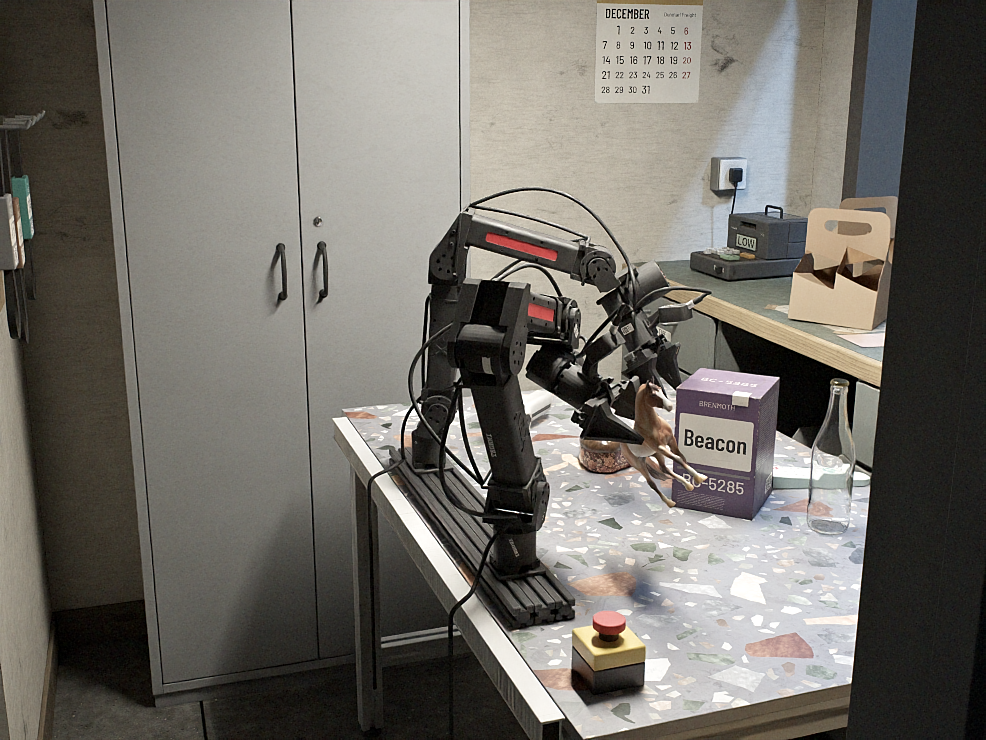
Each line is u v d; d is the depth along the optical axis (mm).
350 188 2520
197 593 2645
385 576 2790
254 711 2681
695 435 1840
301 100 2439
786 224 2968
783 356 2821
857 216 2463
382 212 2557
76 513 2911
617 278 1860
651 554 1705
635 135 3142
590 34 3027
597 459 2034
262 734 2589
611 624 1328
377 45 2461
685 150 3202
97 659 2913
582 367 1605
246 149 2428
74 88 2659
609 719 1274
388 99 2498
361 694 2543
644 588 1594
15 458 2429
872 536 612
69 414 2843
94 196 2732
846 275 2596
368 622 2515
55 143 2675
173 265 2440
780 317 2537
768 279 2988
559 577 1627
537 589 1523
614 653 1316
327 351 2598
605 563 1673
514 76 2989
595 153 3117
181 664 2677
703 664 1392
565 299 1594
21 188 2184
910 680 591
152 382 2489
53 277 2749
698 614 1519
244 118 2410
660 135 3166
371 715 2577
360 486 2414
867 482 1985
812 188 3363
